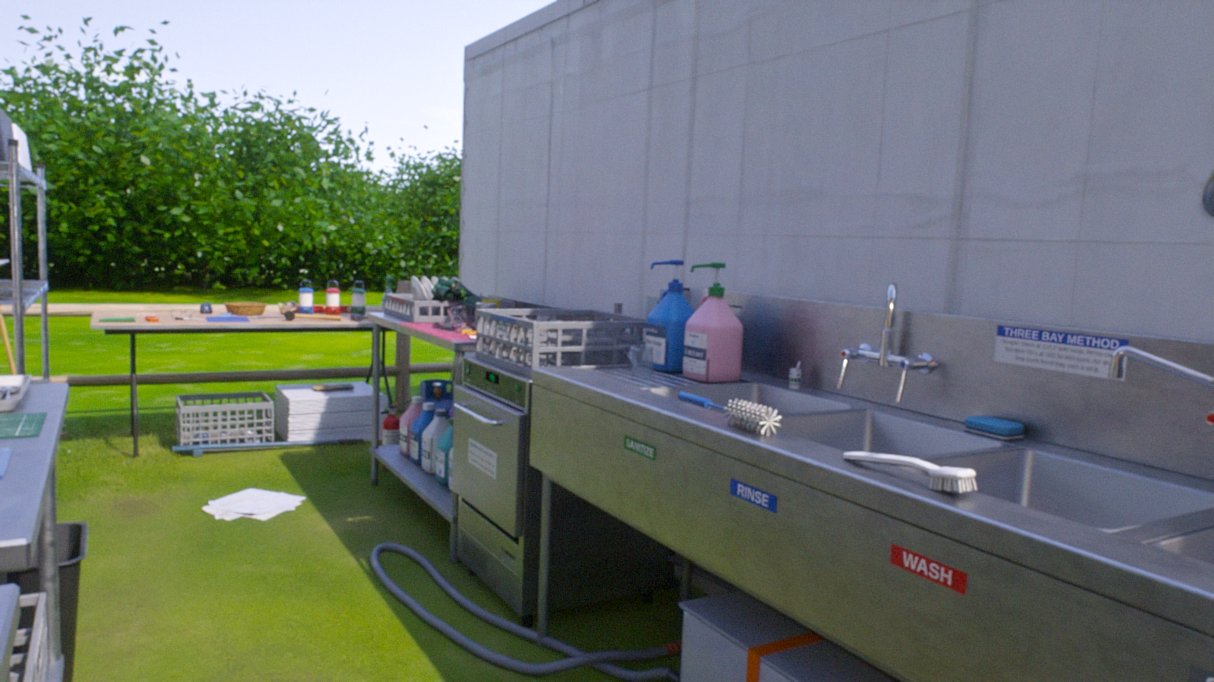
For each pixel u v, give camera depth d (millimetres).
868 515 1508
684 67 3254
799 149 2722
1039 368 1914
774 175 2830
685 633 2147
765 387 2551
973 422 1965
